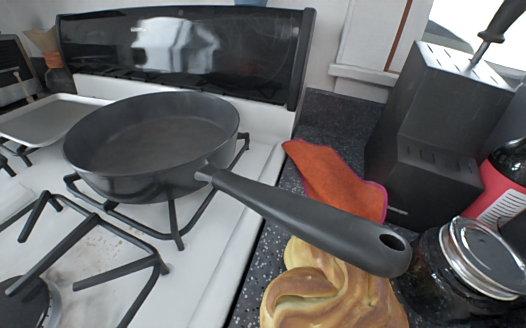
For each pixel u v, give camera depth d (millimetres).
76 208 210
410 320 157
